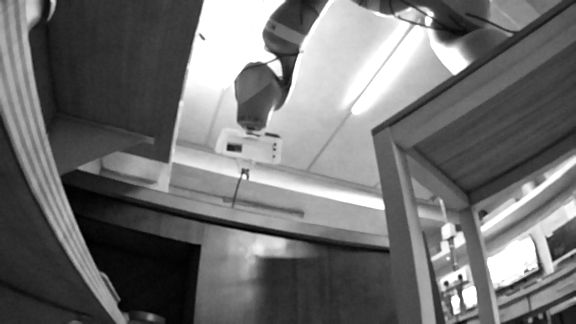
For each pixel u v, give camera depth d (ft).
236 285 2.148
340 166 13.693
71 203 1.943
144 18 1.346
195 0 1.301
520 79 1.503
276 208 16.283
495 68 1.381
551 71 1.430
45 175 0.330
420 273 1.337
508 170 2.180
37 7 0.291
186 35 1.443
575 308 9.100
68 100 1.710
